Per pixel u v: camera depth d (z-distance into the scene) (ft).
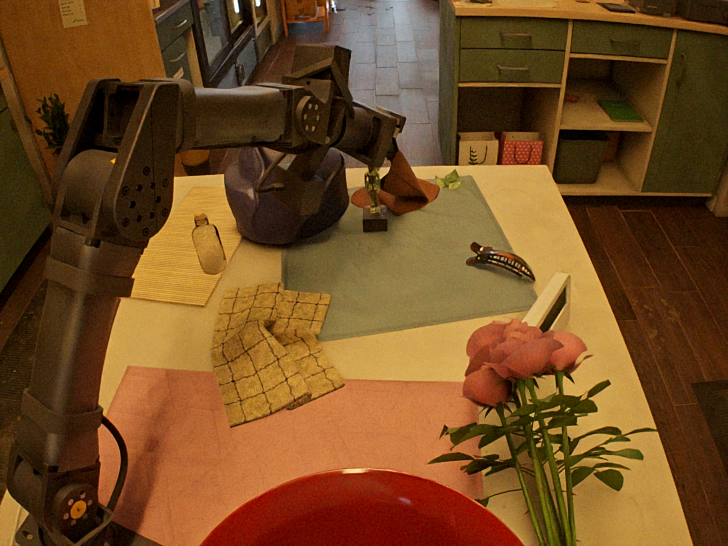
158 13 7.129
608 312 2.225
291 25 16.451
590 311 2.238
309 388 2.006
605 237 7.196
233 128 1.581
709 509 4.063
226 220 2.894
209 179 3.281
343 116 2.120
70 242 1.216
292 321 2.280
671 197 7.654
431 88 11.528
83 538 1.245
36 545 1.470
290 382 1.981
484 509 1.249
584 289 2.346
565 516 1.276
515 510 1.588
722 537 3.829
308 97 1.869
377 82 11.949
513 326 1.528
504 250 2.585
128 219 1.222
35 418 1.215
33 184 7.240
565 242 2.612
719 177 7.169
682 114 6.556
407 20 16.118
